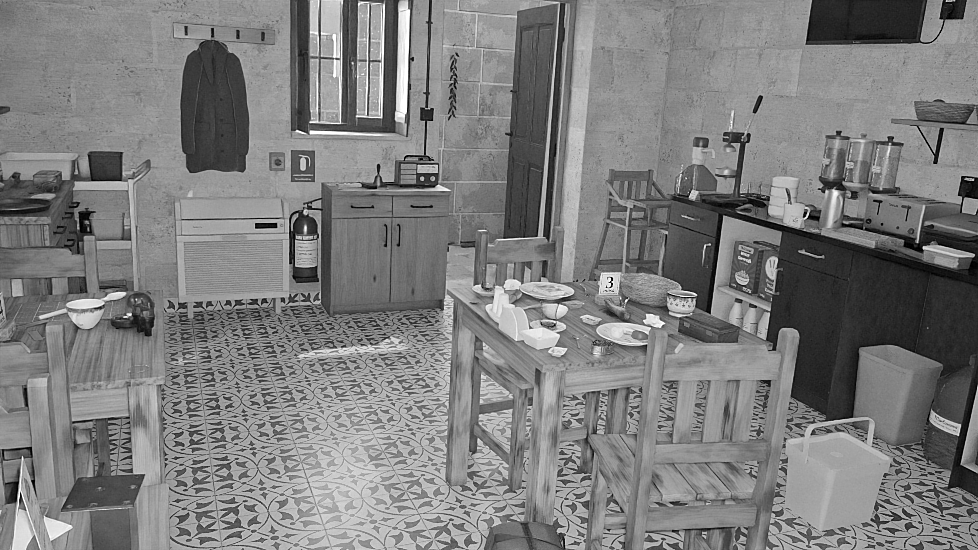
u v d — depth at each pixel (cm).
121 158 414.6
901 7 382.4
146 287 474.2
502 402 329.4
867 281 365.0
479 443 334.3
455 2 664.7
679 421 202.5
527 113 642.9
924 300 383.2
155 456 198.6
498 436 341.9
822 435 300.1
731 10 509.6
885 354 376.5
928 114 359.4
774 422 205.4
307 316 489.5
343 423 345.5
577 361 219.7
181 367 397.1
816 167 448.8
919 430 358.3
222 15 454.1
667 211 556.8
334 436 332.8
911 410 351.5
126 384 189.7
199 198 468.0
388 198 484.2
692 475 223.3
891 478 325.1
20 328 219.1
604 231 572.8
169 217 469.7
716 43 524.4
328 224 482.9
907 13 379.4
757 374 202.5
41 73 427.0
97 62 435.9
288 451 317.6
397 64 508.0
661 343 194.1
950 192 372.9
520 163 663.6
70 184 386.2
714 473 225.7
